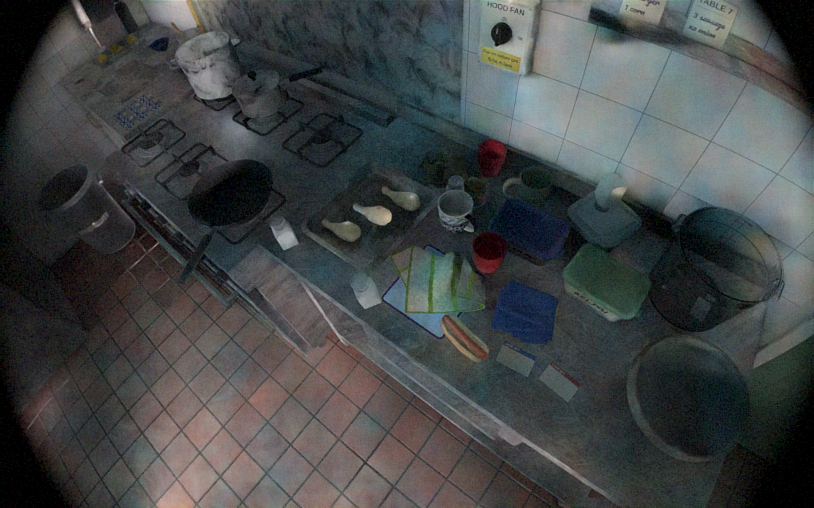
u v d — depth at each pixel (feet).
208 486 4.832
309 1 3.694
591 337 2.658
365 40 3.647
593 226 2.904
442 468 4.812
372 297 2.796
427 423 5.139
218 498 4.743
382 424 5.172
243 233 3.519
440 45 3.148
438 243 3.202
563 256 3.040
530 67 2.767
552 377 2.524
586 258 2.746
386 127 4.081
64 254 7.351
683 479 2.093
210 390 5.588
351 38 3.744
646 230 3.113
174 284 6.702
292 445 5.101
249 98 4.000
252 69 5.081
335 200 3.437
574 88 2.696
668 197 2.822
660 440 2.016
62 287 6.874
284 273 3.950
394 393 5.393
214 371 5.752
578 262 2.734
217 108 4.700
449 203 3.215
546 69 2.727
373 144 3.946
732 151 2.243
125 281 6.829
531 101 3.020
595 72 2.503
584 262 2.730
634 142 2.692
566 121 2.947
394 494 4.679
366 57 3.822
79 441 5.204
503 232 2.926
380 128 4.190
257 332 6.071
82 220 6.287
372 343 2.934
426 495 4.649
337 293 3.013
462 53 3.092
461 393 2.530
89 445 5.163
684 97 2.224
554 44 2.544
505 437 2.813
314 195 3.614
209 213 3.489
